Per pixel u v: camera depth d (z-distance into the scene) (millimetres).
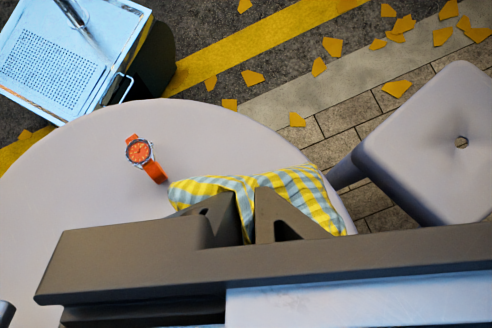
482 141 682
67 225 584
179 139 563
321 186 129
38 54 1126
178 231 65
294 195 121
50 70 1088
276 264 55
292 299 54
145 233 67
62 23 1103
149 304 68
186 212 95
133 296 61
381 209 1136
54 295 63
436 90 707
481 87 692
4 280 596
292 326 51
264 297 55
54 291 62
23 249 595
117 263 63
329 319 50
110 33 1066
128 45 1038
